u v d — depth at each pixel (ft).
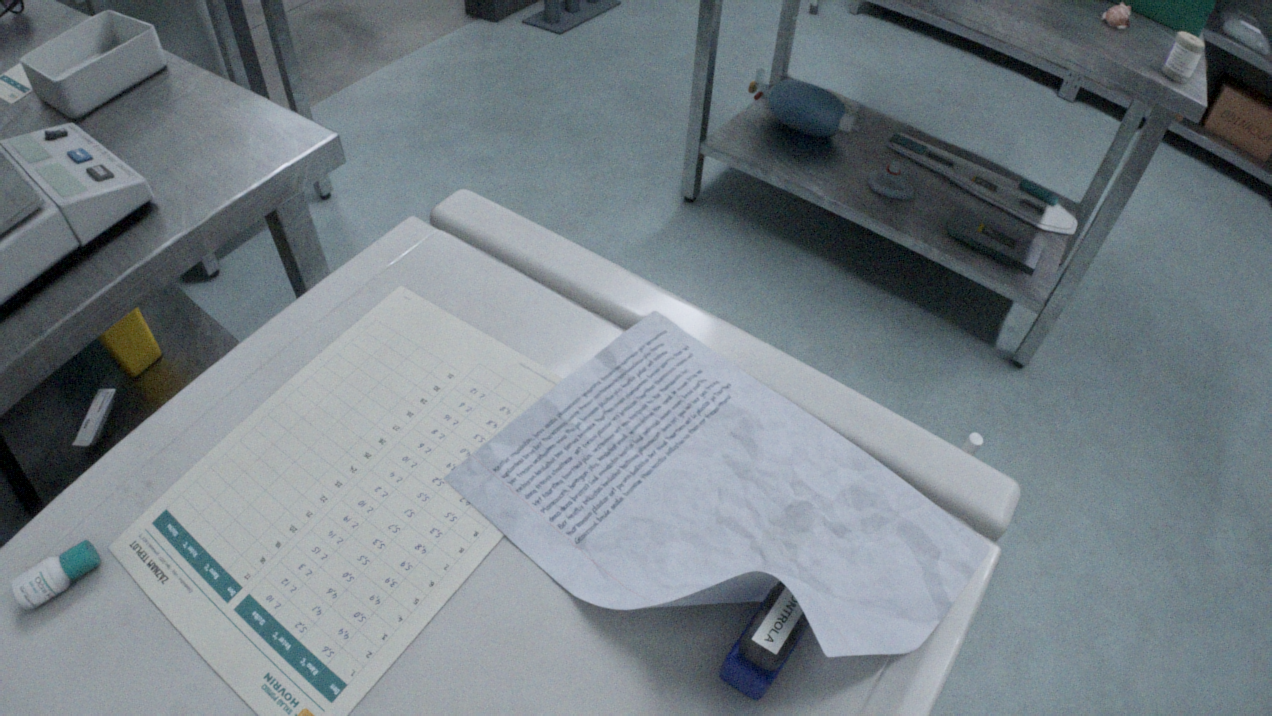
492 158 6.976
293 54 5.412
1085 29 3.746
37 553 1.350
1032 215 5.603
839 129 6.014
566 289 1.946
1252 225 7.041
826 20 9.403
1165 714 3.674
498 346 1.765
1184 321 5.900
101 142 2.327
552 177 6.789
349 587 1.362
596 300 1.908
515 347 1.770
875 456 1.624
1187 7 3.843
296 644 1.280
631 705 1.245
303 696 1.218
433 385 1.685
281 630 1.295
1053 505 4.660
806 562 1.429
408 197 6.571
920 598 1.377
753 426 1.637
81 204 1.848
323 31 8.932
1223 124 7.444
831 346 5.537
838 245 6.295
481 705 1.235
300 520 1.449
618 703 1.247
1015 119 7.993
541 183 6.726
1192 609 4.115
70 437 3.996
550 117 7.472
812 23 9.302
